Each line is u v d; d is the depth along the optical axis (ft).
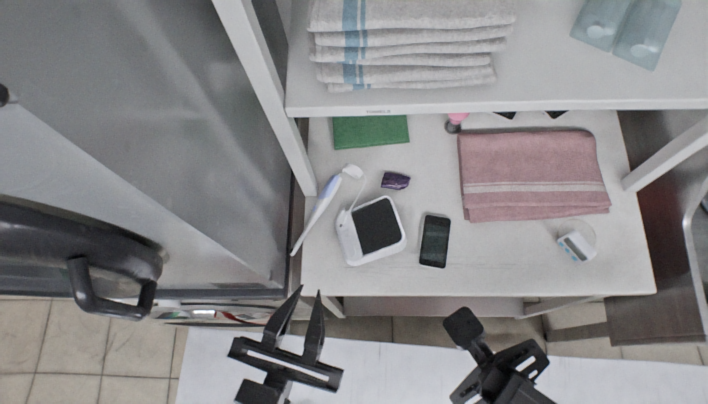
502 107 2.013
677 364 2.620
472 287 2.880
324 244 3.039
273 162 2.692
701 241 3.927
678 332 2.863
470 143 3.130
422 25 1.607
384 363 2.725
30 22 0.792
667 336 2.985
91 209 1.305
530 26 2.118
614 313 3.693
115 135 1.068
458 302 5.259
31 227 1.235
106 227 1.604
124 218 1.390
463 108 2.022
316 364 1.775
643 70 1.998
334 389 1.737
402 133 3.263
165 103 1.329
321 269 2.977
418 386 2.668
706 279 3.806
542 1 2.169
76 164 0.990
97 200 1.226
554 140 3.102
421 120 3.344
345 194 3.163
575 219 3.003
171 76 1.370
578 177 3.035
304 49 2.145
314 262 2.998
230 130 1.915
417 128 3.322
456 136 3.279
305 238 3.062
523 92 1.989
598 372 2.633
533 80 2.009
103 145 1.019
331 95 2.043
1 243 1.195
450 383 2.664
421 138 3.290
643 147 3.254
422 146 3.266
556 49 2.063
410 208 3.097
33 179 1.077
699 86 1.952
